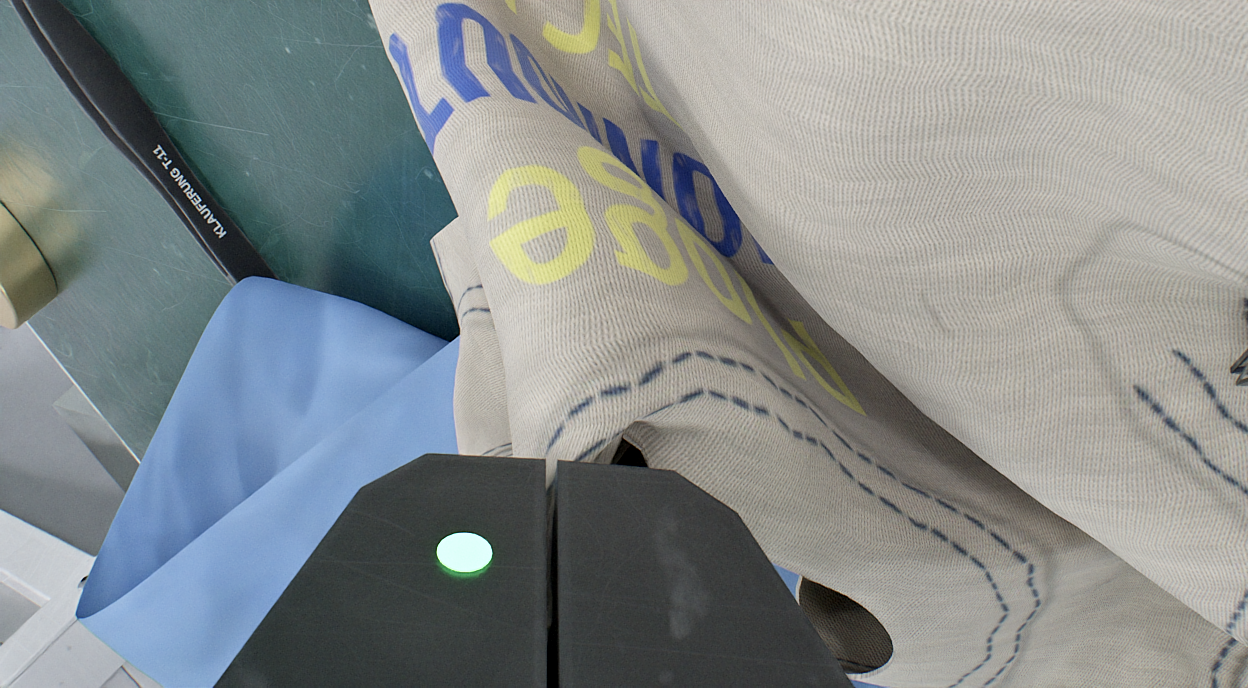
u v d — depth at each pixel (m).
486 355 0.208
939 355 0.142
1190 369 0.142
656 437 0.133
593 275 0.133
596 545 0.111
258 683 0.093
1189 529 0.145
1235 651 0.195
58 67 0.325
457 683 0.096
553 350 0.128
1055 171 0.124
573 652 0.100
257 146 0.304
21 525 0.742
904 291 0.139
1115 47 0.103
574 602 0.105
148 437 0.532
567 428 0.123
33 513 1.281
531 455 0.127
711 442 0.134
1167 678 0.198
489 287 0.138
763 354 0.147
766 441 0.137
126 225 0.392
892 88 0.115
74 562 0.670
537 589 0.105
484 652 0.099
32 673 0.597
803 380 0.155
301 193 0.305
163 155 0.329
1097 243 0.134
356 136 0.273
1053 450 0.144
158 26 0.298
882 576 0.152
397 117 0.259
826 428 0.150
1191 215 0.116
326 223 0.307
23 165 0.419
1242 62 0.098
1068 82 0.109
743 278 0.169
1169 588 0.154
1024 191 0.129
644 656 0.101
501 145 0.143
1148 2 0.097
